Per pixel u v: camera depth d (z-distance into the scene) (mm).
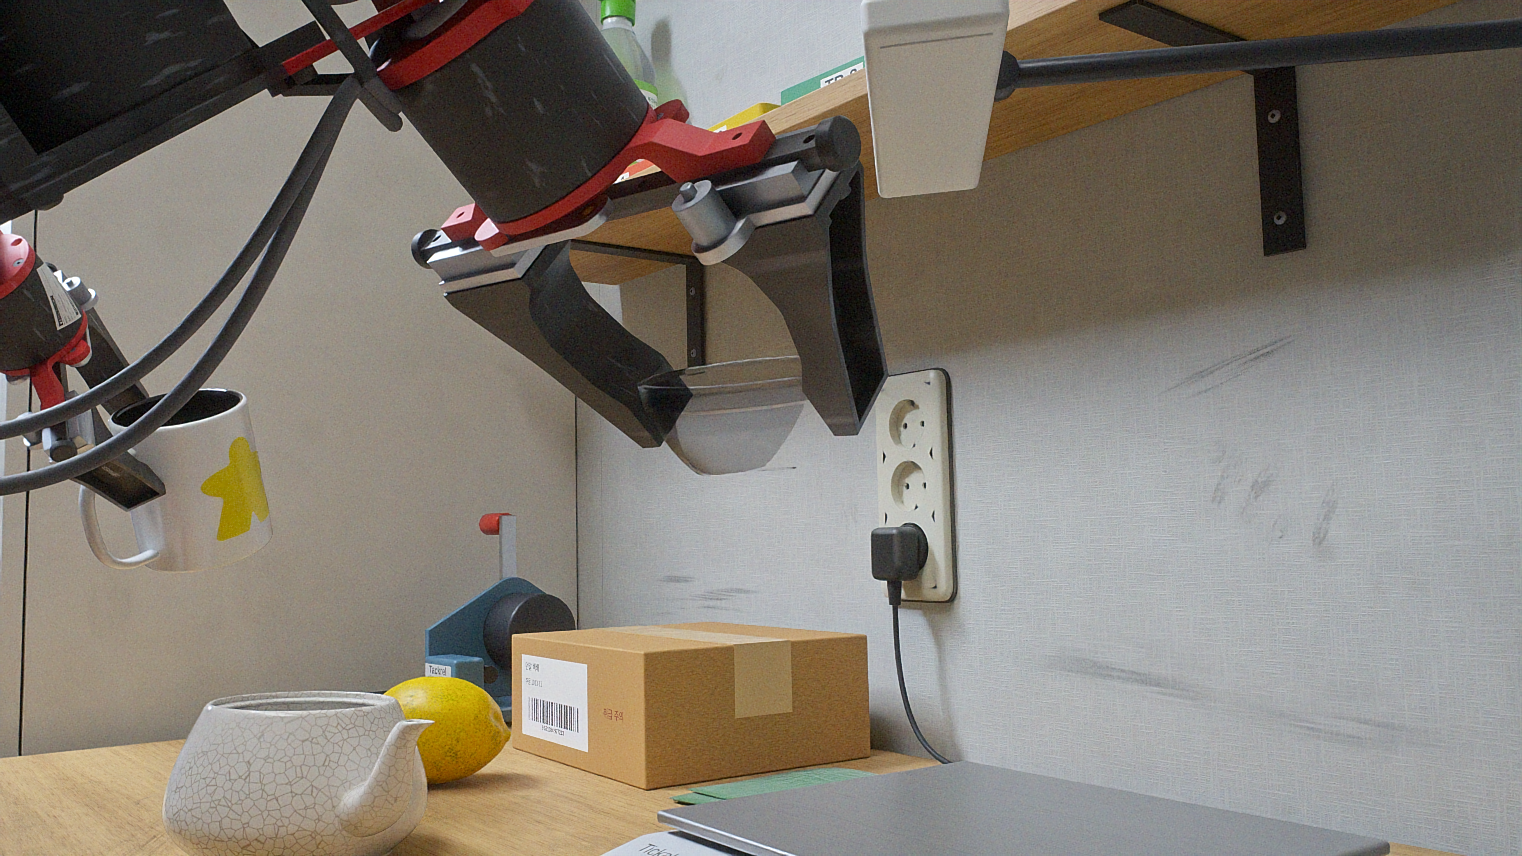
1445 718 646
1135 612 800
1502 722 625
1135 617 799
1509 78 633
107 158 244
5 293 668
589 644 896
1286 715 716
